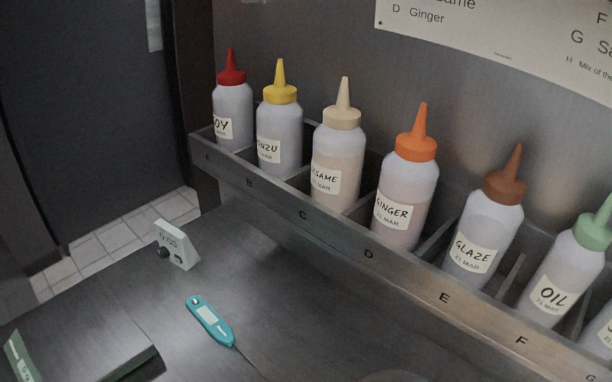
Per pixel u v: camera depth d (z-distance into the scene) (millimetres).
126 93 1758
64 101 1509
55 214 1722
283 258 704
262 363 520
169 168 2207
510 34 296
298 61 505
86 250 1841
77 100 1562
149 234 1984
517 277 401
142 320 566
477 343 483
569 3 238
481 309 334
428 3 338
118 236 1953
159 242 672
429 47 367
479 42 323
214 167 570
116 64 1632
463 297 345
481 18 308
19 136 1369
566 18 248
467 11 314
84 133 1675
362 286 611
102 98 1665
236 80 517
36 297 1526
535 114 319
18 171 1382
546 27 267
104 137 1777
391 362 525
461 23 325
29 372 414
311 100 524
